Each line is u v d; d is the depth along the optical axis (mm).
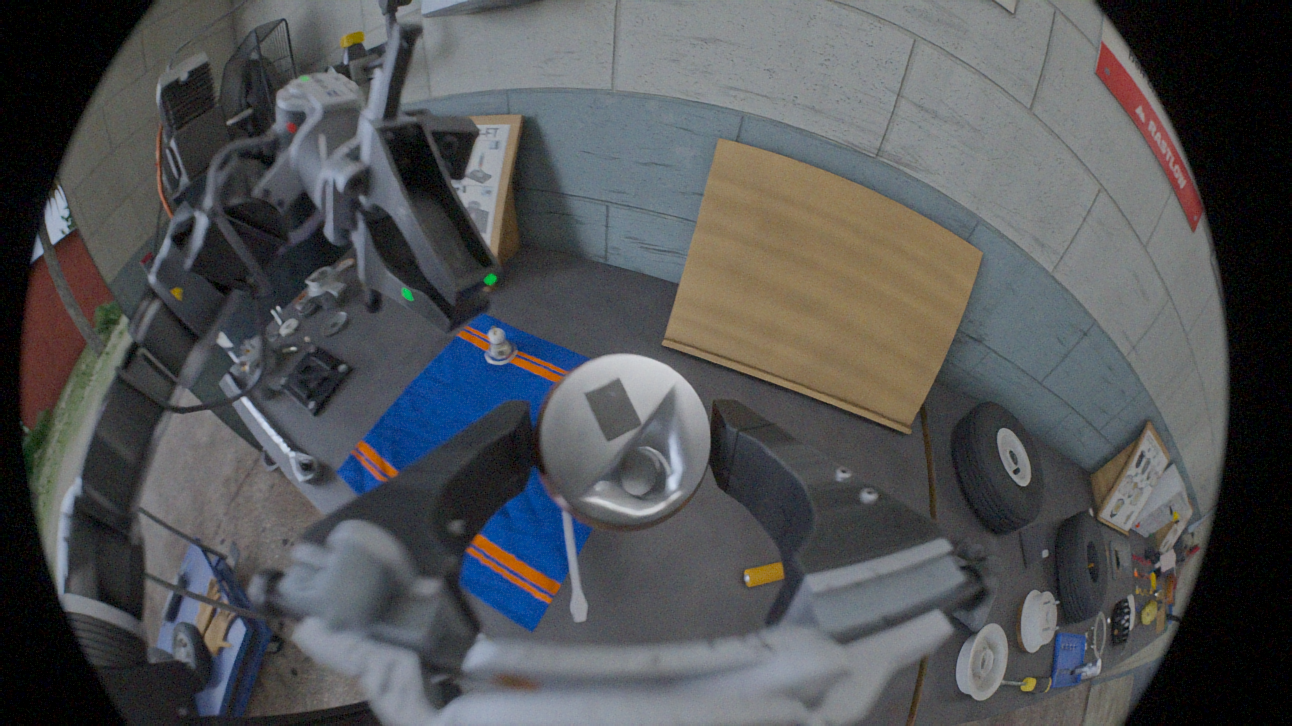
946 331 400
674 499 106
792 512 83
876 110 299
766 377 515
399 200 108
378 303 198
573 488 105
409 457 415
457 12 304
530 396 488
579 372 113
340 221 131
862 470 440
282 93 94
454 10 284
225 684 345
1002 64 135
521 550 361
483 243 132
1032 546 320
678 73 372
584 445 108
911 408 462
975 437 401
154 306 95
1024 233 277
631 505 105
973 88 192
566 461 106
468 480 90
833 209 403
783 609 59
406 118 109
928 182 330
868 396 482
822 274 443
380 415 450
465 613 60
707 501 411
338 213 126
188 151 244
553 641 303
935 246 365
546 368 520
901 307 417
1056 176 180
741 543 379
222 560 734
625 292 639
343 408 450
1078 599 183
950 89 216
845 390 492
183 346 124
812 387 508
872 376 469
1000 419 413
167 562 627
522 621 312
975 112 215
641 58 368
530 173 584
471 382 496
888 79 257
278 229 142
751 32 290
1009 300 362
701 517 398
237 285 142
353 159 116
